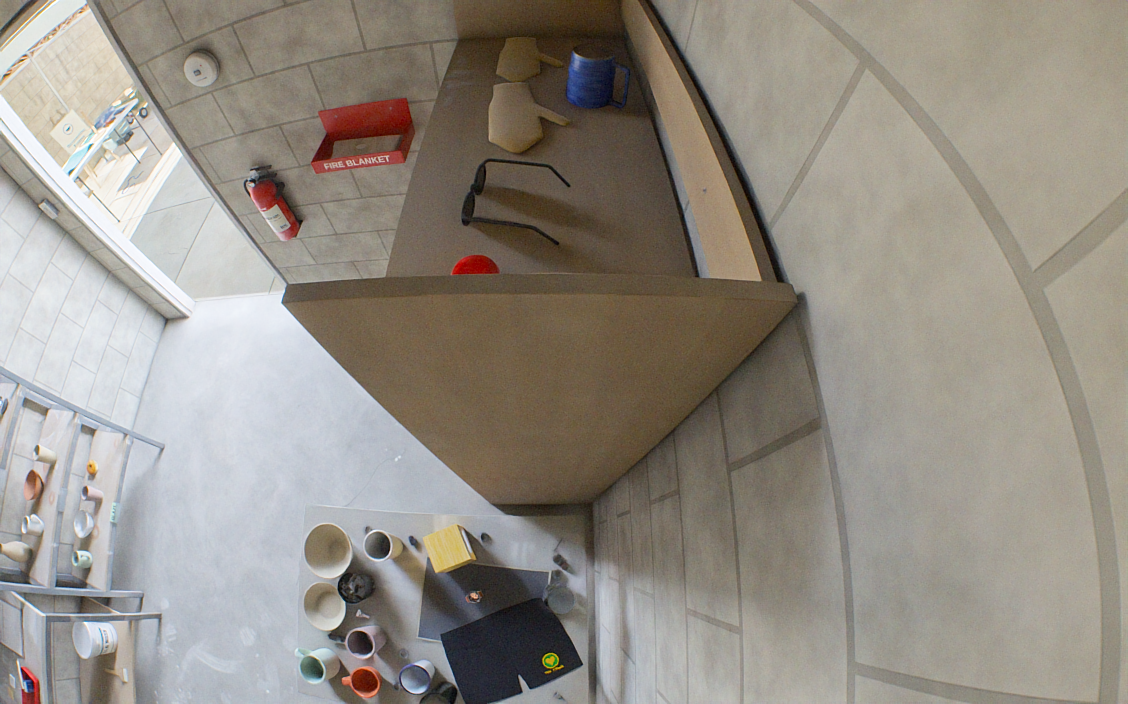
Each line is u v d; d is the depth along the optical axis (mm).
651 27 599
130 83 3334
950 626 140
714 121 470
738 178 427
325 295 311
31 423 1090
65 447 1132
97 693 990
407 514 1084
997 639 106
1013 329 124
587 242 589
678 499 660
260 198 1266
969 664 118
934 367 181
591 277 320
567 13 840
